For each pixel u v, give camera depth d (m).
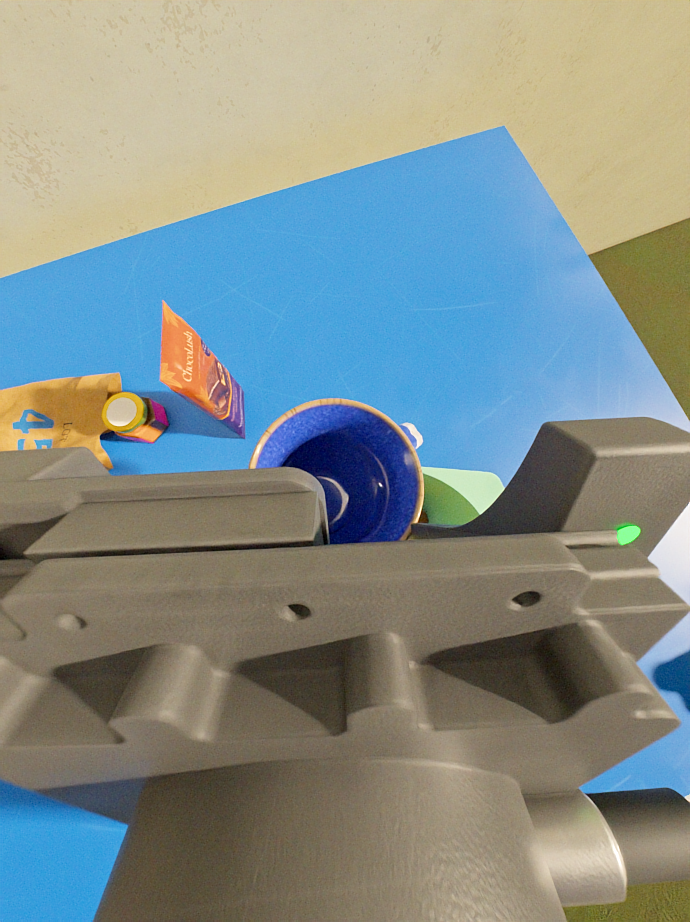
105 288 0.475
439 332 0.466
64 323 0.463
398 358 0.458
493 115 0.599
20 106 0.359
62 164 0.422
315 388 0.447
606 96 0.653
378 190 0.515
